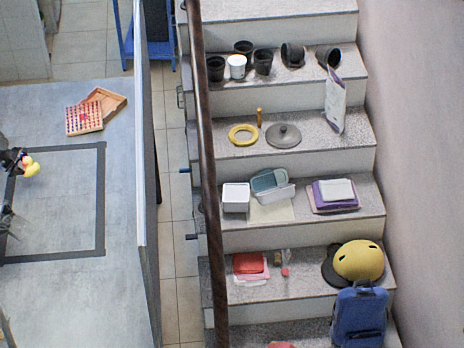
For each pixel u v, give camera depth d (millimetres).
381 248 3314
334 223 3241
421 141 2786
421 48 2696
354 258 3126
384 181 3353
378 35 3246
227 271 3235
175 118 4822
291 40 3478
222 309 2461
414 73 2800
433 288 2794
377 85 3332
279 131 3303
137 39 2906
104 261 2862
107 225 2995
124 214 3037
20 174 3022
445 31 2445
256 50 3326
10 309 2709
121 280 2796
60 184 3167
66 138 3378
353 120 3388
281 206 3258
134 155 3290
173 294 3819
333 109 3274
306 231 3257
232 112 3408
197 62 2567
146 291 2303
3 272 2832
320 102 3425
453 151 2466
